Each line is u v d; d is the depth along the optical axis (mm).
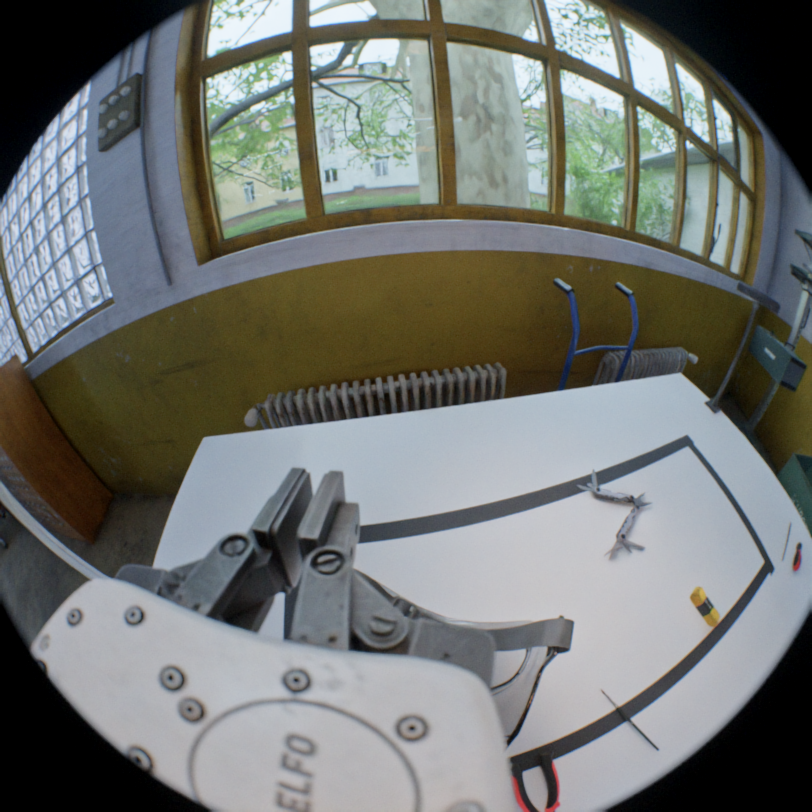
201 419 1188
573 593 323
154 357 937
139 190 508
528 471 525
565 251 949
